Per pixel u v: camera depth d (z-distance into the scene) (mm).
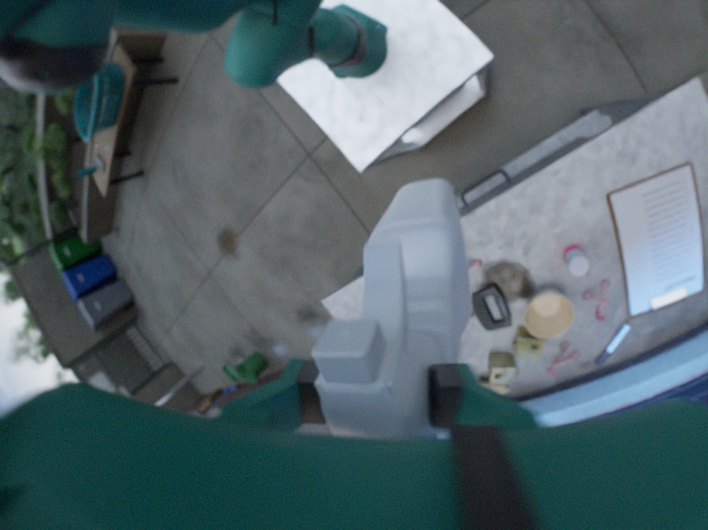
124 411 54
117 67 1306
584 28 706
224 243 2306
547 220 513
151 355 5135
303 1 296
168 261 2915
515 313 639
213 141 1856
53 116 1733
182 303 3207
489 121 1125
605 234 462
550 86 921
